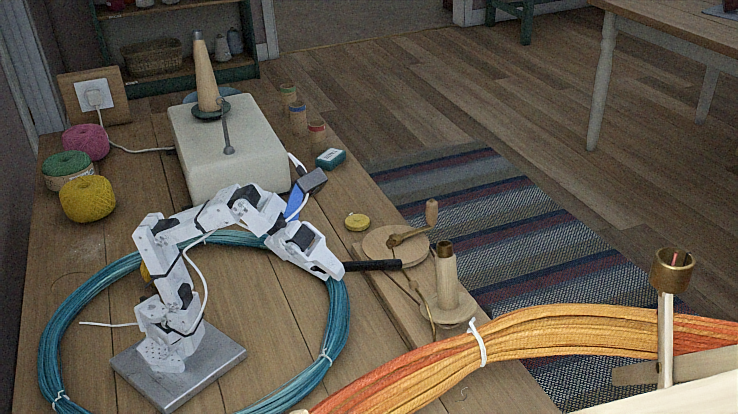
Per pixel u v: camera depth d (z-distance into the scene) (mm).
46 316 1150
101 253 1305
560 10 5141
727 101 3592
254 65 4140
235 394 981
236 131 1492
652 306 2209
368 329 1088
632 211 2712
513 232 2610
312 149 1607
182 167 1479
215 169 1361
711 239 2524
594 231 2601
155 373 1000
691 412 180
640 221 2647
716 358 325
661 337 394
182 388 972
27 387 1010
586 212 2719
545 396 953
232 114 1574
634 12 2591
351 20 5172
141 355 1019
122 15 3698
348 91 3936
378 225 1349
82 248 1323
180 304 938
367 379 383
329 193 1465
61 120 3288
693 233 2563
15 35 2980
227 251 1293
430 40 4677
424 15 5205
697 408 178
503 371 997
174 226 888
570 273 2377
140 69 3915
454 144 3291
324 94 3912
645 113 3504
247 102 1632
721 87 3755
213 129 1506
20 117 2239
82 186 1402
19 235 1819
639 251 2480
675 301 2229
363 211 1396
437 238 2598
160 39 4087
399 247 1207
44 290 1212
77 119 1778
